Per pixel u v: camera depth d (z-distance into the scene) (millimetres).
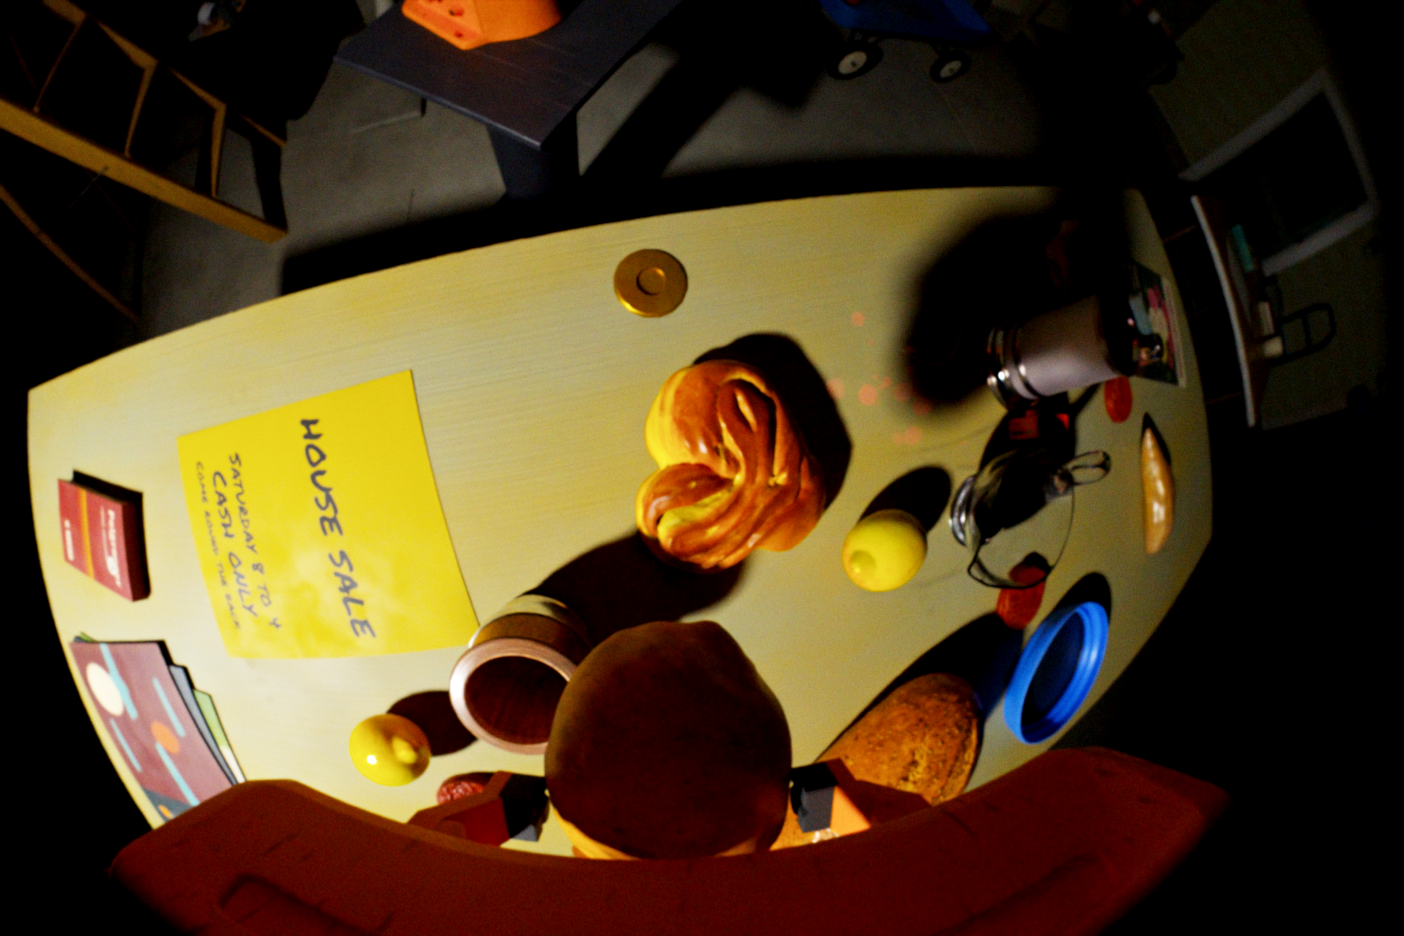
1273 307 644
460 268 348
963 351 372
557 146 659
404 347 328
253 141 1091
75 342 889
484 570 292
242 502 277
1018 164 1488
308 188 1156
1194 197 649
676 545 272
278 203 1134
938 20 1339
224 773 175
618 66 441
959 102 1534
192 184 1123
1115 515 343
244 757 197
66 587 188
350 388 314
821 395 348
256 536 271
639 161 1264
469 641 274
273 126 1208
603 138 1275
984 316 385
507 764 247
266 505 280
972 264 400
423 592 281
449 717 254
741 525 274
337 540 282
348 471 298
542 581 294
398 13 440
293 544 275
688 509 285
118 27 1392
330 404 309
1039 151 1547
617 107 1312
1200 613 983
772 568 310
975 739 190
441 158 1215
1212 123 1374
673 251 368
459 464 310
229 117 948
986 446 350
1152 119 2019
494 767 244
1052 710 265
